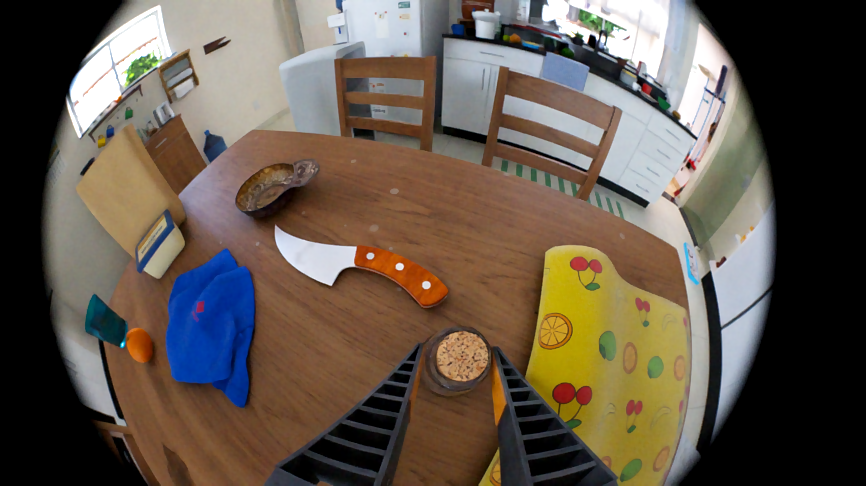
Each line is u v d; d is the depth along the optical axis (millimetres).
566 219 299
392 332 219
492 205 319
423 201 328
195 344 169
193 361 158
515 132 1529
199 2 672
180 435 103
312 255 272
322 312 233
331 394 179
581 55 1053
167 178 1163
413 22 1057
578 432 101
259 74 1947
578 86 990
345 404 173
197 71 1206
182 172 1298
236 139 2085
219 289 218
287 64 918
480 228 295
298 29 1990
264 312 231
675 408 78
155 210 265
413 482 122
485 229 293
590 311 166
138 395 107
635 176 1172
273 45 1875
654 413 94
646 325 168
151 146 908
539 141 1480
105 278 734
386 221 308
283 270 266
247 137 543
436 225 301
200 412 137
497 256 268
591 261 198
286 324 223
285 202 329
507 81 494
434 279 235
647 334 160
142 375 135
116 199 167
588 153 508
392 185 352
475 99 1476
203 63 1217
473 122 1633
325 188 358
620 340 157
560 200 324
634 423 100
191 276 237
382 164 388
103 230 706
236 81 1717
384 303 239
